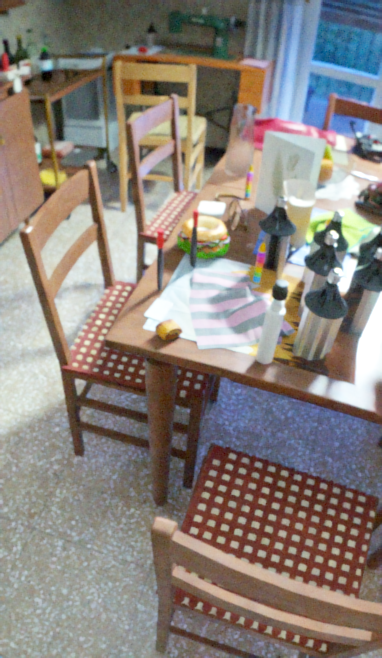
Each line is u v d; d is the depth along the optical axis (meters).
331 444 1.685
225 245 0.993
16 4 1.692
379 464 1.646
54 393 1.779
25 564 1.429
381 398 0.799
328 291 0.720
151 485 1.582
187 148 2.117
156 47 2.276
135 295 0.922
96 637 1.321
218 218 1.051
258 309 0.860
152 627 1.341
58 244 2.308
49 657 1.286
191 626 1.345
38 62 2.031
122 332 0.865
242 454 1.103
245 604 0.698
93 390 1.789
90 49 2.466
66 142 2.576
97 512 1.527
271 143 0.961
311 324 0.776
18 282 2.138
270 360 0.824
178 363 0.848
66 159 2.538
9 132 1.745
